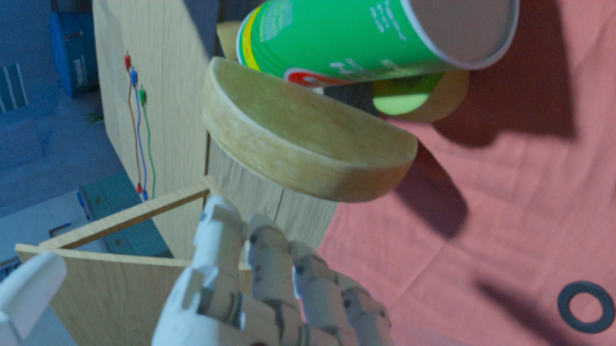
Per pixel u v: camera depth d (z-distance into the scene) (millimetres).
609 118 163
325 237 390
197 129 559
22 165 3555
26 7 3767
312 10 178
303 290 138
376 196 227
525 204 215
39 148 3452
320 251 405
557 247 205
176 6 491
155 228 3120
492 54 149
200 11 444
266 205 468
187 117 576
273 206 455
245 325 87
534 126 197
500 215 231
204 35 454
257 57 252
